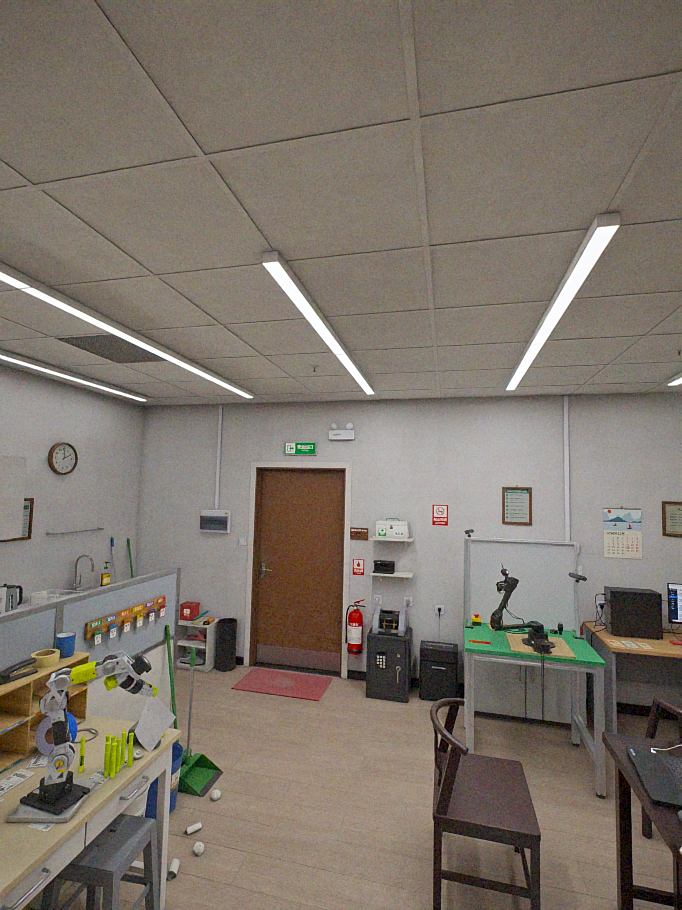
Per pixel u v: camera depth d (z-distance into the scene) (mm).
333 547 4664
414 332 2628
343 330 2622
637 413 3999
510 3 857
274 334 2718
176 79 1034
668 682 3708
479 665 3740
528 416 4216
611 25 893
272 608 4774
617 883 2026
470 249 1722
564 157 1244
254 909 1975
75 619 2253
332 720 3617
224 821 2493
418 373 3527
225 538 4864
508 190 1384
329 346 2768
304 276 1972
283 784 2817
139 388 4305
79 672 1567
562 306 2105
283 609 4744
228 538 4855
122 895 2027
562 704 3572
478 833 1934
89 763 1764
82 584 4362
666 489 3902
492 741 3365
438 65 985
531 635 3060
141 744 1903
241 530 4826
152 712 1791
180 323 2572
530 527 4141
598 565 3984
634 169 1278
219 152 1251
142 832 1831
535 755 3197
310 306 2173
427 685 4006
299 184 1379
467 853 2310
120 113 1132
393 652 4004
